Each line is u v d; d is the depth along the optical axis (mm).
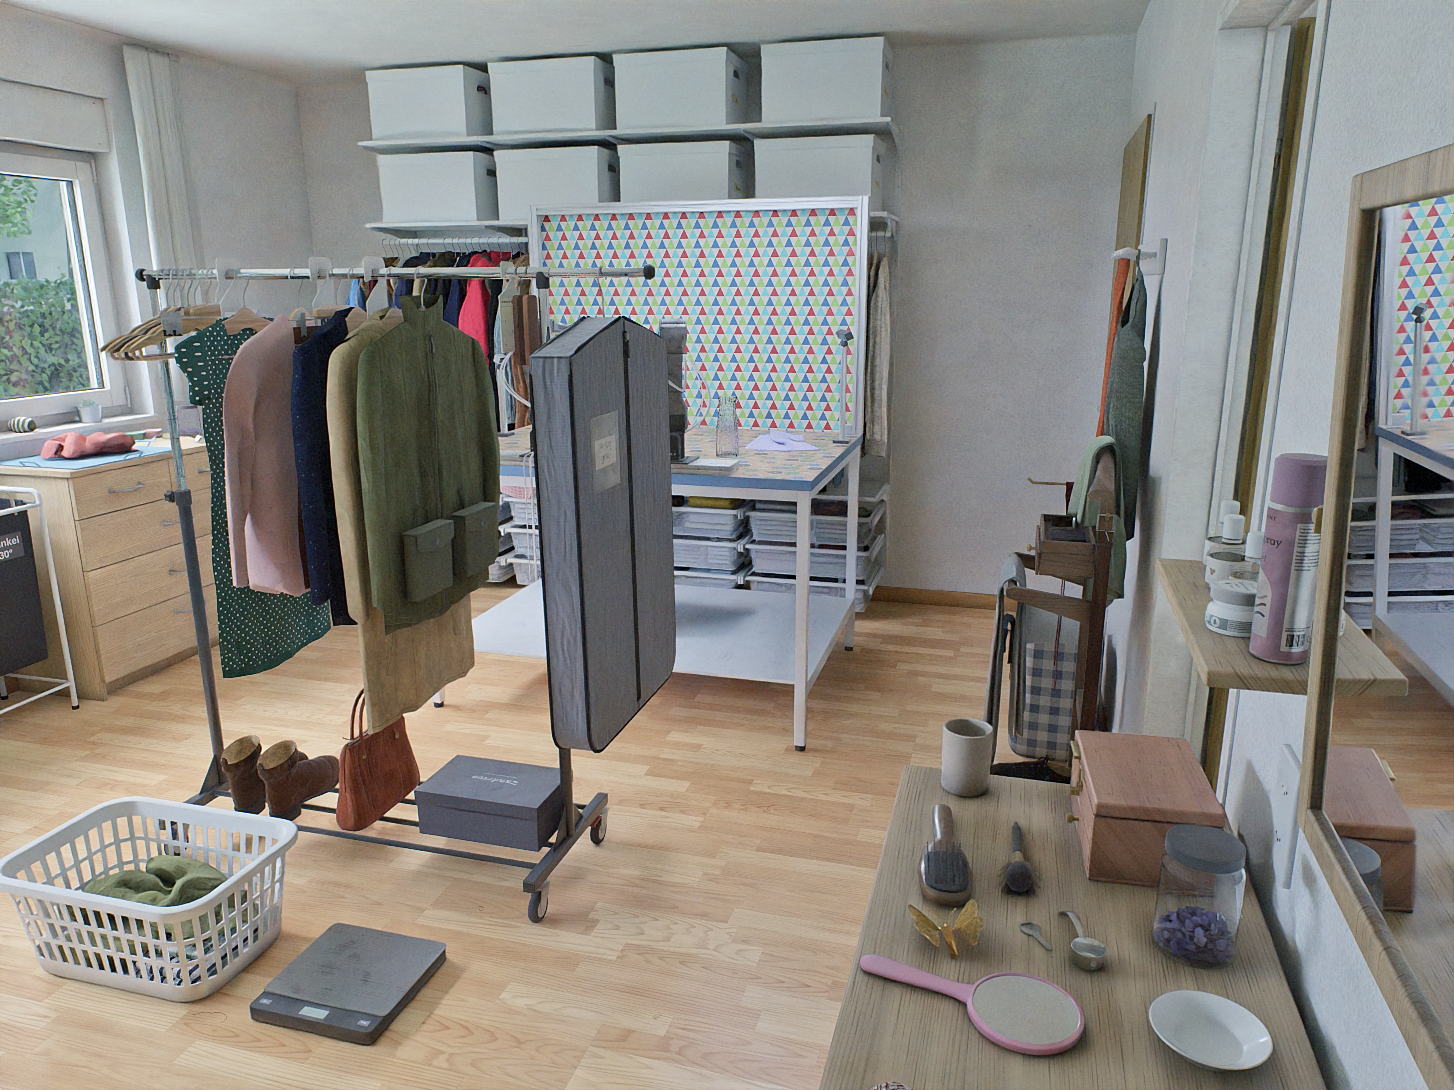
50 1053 2063
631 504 2352
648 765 3273
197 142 4565
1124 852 1271
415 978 2217
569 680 2177
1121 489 2571
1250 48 2070
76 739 3480
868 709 3693
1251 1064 957
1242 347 2204
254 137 4892
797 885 2621
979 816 1445
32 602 3574
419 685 2569
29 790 3132
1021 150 4303
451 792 2580
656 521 2520
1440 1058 641
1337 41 1234
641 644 2466
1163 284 2707
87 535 3653
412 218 4753
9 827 2920
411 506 2369
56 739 3481
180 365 2324
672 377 3187
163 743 3446
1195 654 1070
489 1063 2030
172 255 4337
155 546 3944
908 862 1332
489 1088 1967
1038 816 1445
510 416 4665
